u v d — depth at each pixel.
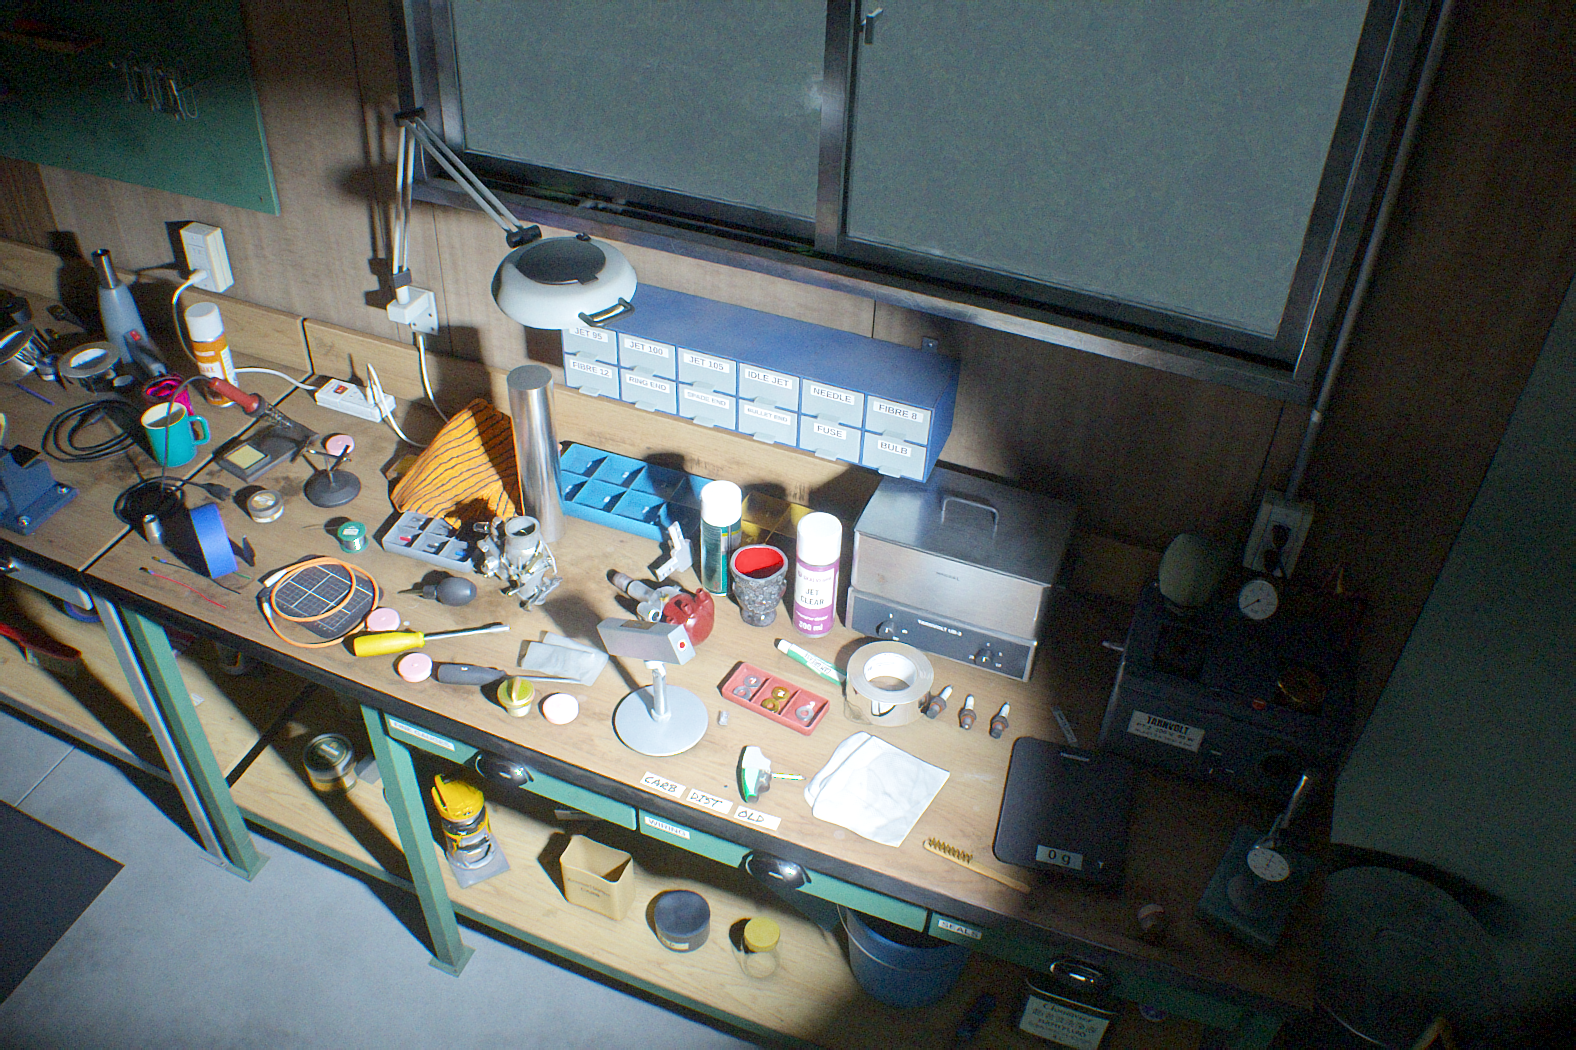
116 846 2.584
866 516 1.847
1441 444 1.686
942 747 1.795
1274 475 1.818
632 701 1.823
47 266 2.584
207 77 2.085
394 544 2.044
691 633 1.879
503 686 1.798
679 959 2.254
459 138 2.073
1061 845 1.648
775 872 1.725
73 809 2.649
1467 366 1.607
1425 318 1.592
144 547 2.041
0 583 2.904
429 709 1.809
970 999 2.212
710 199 1.969
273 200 2.220
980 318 1.827
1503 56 1.370
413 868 2.218
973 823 1.694
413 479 2.143
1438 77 1.413
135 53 2.132
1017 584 1.768
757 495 2.168
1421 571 1.815
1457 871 2.136
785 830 1.675
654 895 2.357
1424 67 1.396
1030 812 1.689
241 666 2.716
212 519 1.932
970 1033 2.128
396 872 2.363
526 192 2.047
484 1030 2.326
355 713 2.617
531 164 2.052
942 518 1.850
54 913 2.441
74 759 2.755
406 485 2.146
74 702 2.633
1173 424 1.832
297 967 2.400
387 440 2.292
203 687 2.692
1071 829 1.669
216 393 2.330
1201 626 1.759
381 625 1.914
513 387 1.904
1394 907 2.051
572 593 2.006
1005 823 1.674
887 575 1.850
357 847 2.401
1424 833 2.113
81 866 2.534
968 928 1.674
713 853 1.791
